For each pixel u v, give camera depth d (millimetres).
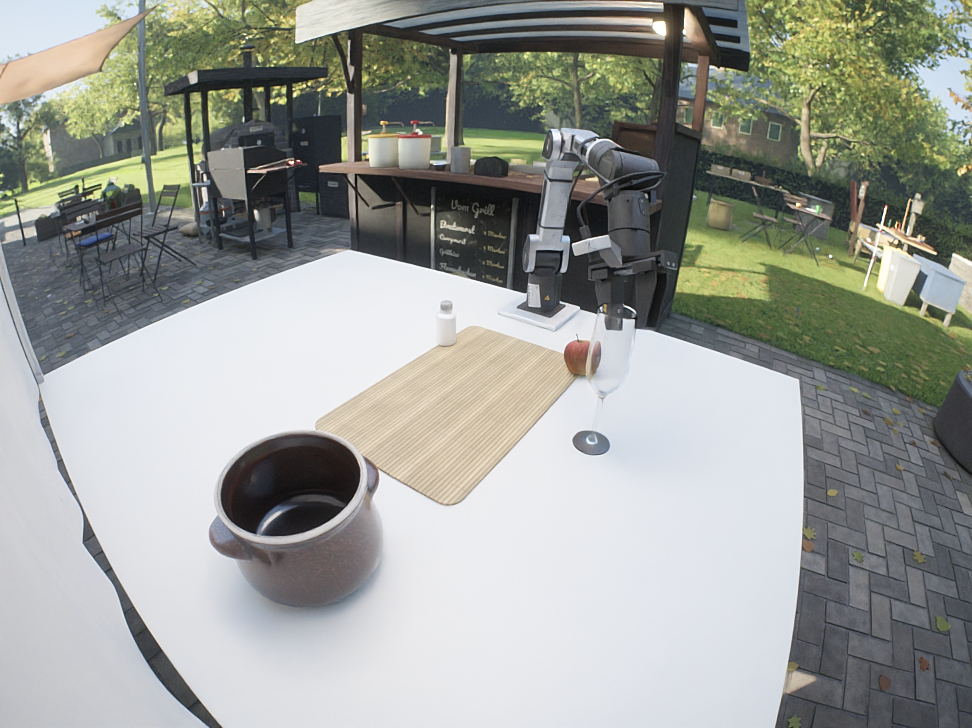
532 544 503
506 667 367
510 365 850
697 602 423
